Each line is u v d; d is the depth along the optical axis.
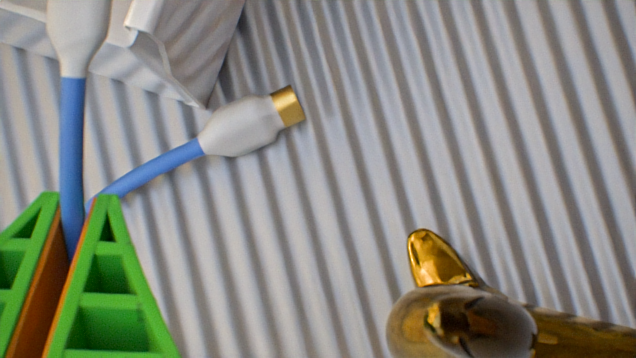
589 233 0.305
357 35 0.321
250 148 0.314
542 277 0.304
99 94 0.327
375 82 0.318
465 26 0.318
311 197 0.315
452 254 0.302
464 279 0.298
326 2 0.324
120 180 0.314
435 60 0.318
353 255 0.311
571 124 0.310
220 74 0.324
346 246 0.312
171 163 0.312
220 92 0.323
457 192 0.311
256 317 0.311
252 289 0.312
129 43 0.263
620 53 0.312
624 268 0.302
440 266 0.301
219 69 0.321
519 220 0.308
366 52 0.320
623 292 0.301
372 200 0.313
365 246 0.311
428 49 0.318
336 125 0.318
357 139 0.316
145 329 0.218
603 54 0.313
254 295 0.312
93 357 0.205
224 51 0.319
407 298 0.270
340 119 0.318
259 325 0.310
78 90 0.224
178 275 0.315
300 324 0.309
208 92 0.317
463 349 0.218
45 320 0.227
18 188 0.325
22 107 0.329
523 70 0.314
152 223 0.319
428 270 0.302
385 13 0.321
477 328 0.218
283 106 0.308
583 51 0.313
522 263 0.306
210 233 0.316
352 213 0.313
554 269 0.304
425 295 0.265
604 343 0.291
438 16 0.320
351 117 0.317
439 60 0.317
